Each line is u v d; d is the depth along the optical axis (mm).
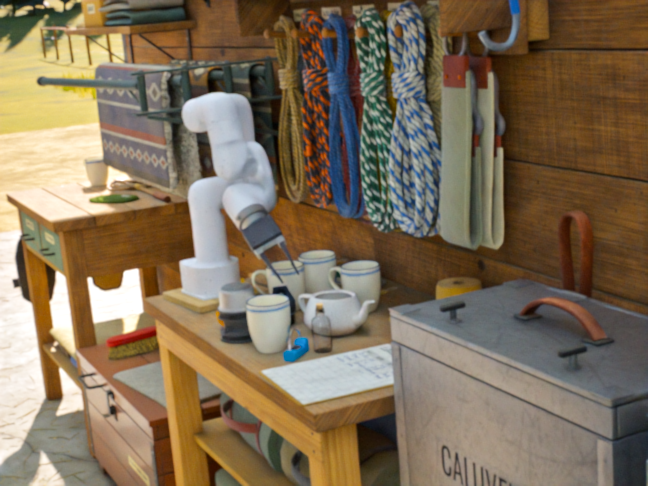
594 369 1539
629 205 1954
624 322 1734
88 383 3661
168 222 3858
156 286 4633
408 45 2157
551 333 1711
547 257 2198
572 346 1643
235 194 2560
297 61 3068
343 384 2068
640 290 1967
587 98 2006
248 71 3091
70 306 3790
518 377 1599
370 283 2502
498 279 2367
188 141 3063
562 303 1703
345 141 2589
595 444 1466
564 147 2090
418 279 2680
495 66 2244
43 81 3466
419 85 2177
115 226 3778
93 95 20780
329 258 2644
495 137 2082
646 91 1866
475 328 1768
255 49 3334
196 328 2524
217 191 2692
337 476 2011
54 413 4367
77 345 3798
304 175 2791
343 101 2480
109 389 3378
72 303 3756
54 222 3664
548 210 2168
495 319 1806
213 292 2709
